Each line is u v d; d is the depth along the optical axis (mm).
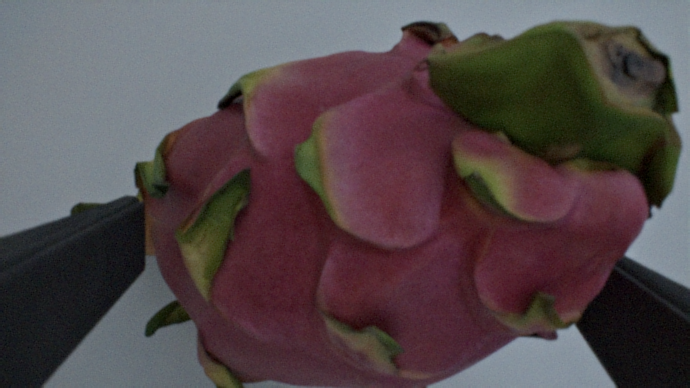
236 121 102
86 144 173
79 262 80
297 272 86
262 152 90
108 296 91
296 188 86
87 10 185
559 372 153
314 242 84
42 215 168
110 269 91
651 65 64
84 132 174
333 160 80
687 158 168
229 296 94
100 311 89
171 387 155
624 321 84
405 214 76
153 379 155
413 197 76
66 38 183
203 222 91
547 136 72
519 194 69
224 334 102
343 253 80
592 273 77
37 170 172
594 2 182
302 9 183
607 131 66
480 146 72
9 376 65
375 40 180
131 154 172
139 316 160
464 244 76
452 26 181
